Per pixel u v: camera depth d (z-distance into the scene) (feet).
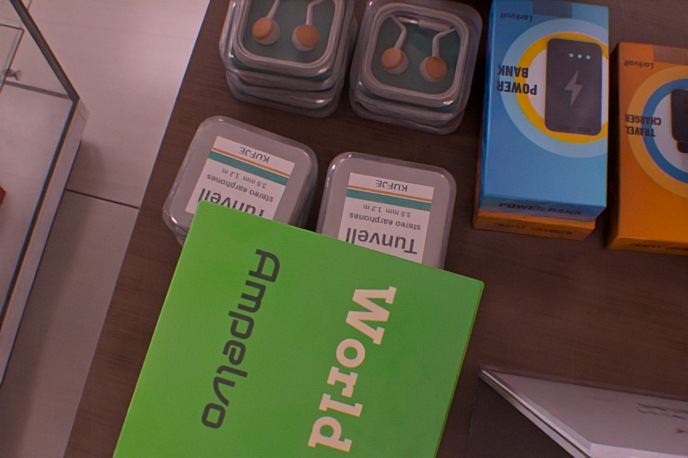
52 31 5.649
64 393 5.112
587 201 1.753
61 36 5.640
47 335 5.191
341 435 1.289
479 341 1.875
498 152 1.777
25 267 4.911
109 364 1.866
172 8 5.678
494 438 1.827
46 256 5.303
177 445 1.286
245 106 1.998
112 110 5.517
